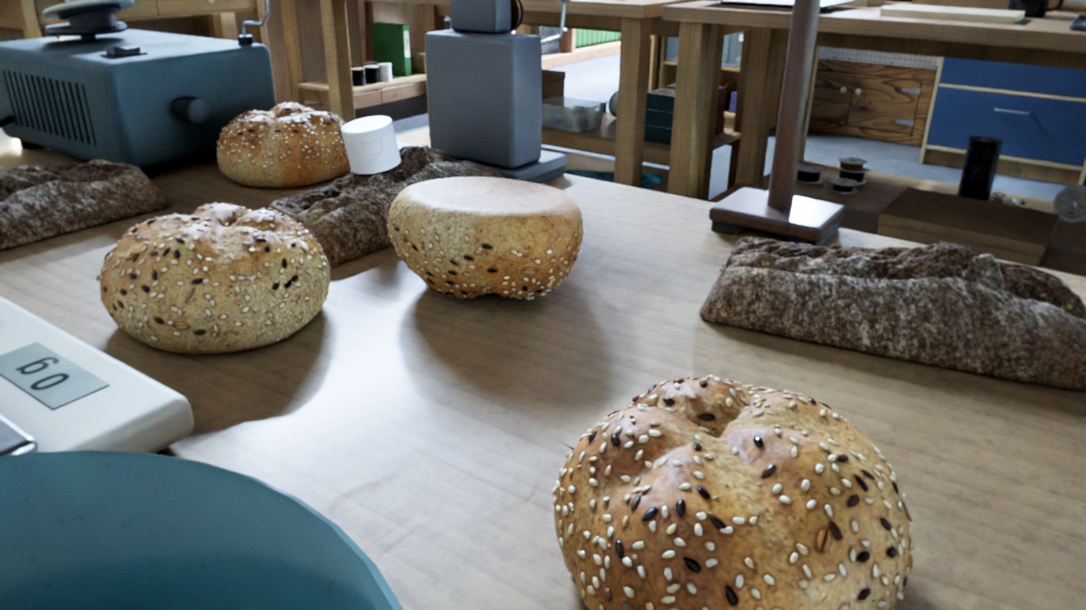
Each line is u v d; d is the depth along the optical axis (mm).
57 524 160
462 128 569
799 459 193
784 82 458
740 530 180
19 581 160
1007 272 347
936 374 332
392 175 487
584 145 3097
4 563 159
